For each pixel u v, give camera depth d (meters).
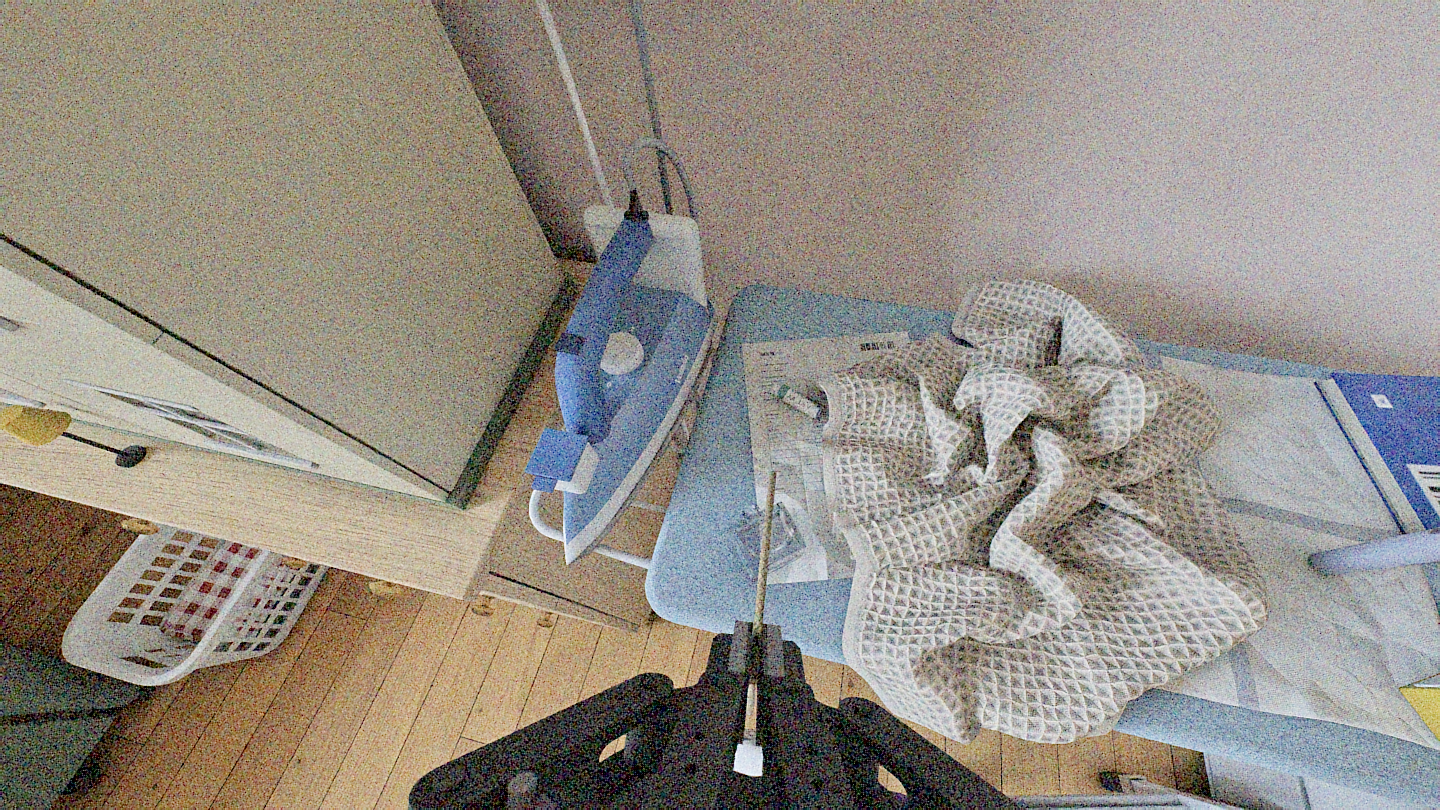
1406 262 0.407
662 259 0.398
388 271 0.339
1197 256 0.443
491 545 0.442
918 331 0.465
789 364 0.450
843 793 0.084
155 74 0.210
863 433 0.408
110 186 0.203
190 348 0.240
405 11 0.315
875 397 0.383
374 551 0.439
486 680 1.104
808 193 0.475
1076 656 0.316
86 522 1.315
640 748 0.115
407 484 0.402
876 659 0.315
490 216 0.428
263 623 1.085
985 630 0.302
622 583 0.896
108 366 0.277
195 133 0.226
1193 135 0.360
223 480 0.477
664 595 0.356
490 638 1.147
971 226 0.467
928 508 0.338
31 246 0.186
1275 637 0.330
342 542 0.443
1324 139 0.345
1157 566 0.313
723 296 0.638
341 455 0.355
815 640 0.339
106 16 0.194
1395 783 0.293
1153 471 0.358
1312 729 0.306
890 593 0.342
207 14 0.223
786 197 0.484
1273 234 0.411
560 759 0.095
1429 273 0.411
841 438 0.407
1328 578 0.348
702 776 0.085
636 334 0.407
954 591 0.333
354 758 1.041
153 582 1.081
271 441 0.368
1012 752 1.012
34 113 0.181
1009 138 0.390
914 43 0.348
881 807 0.112
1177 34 0.313
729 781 0.092
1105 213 0.427
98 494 0.473
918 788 0.097
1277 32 0.302
